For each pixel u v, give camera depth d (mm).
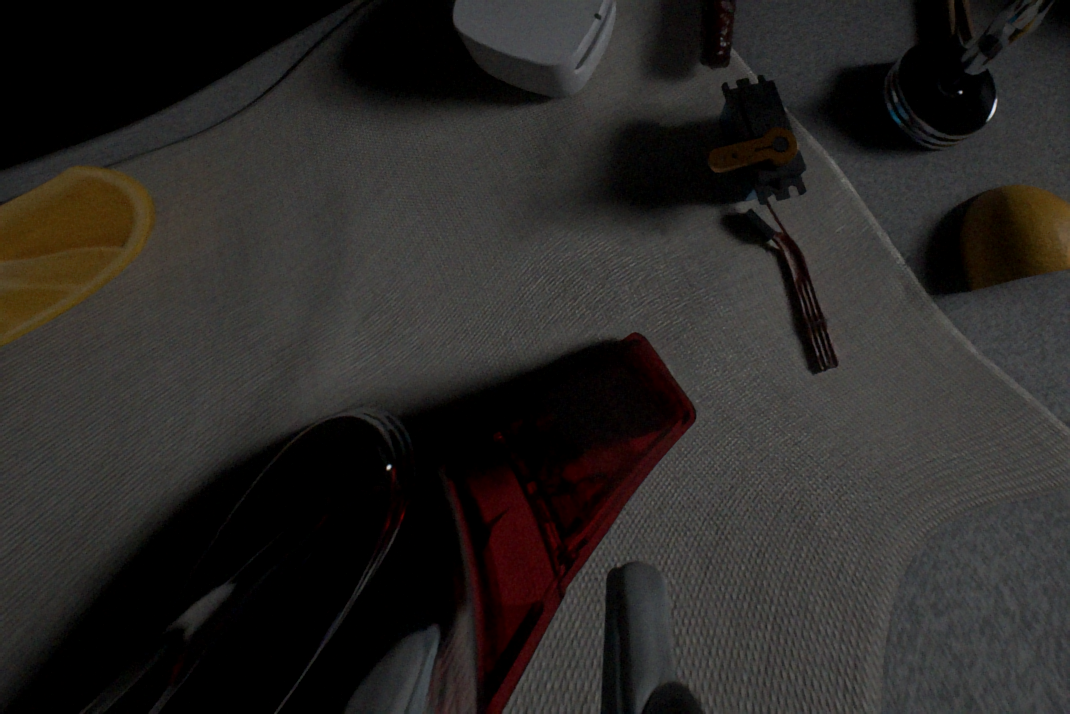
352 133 276
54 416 226
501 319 237
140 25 1202
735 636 192
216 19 1230
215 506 208
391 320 235
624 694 106
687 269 246
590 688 189
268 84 289
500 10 254
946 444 212
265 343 229
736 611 193
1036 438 214
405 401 220
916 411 218
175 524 209
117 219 232
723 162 219
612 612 115
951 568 201
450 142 274
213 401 222
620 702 105
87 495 216
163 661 151
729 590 195
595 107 280
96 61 1180
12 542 215
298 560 180
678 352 230
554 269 247
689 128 277
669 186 264
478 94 286
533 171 267
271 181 263
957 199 261
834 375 226
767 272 245
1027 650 198
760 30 304
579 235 253
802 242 251
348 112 281
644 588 117
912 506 204
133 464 217
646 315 238
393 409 218
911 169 268
